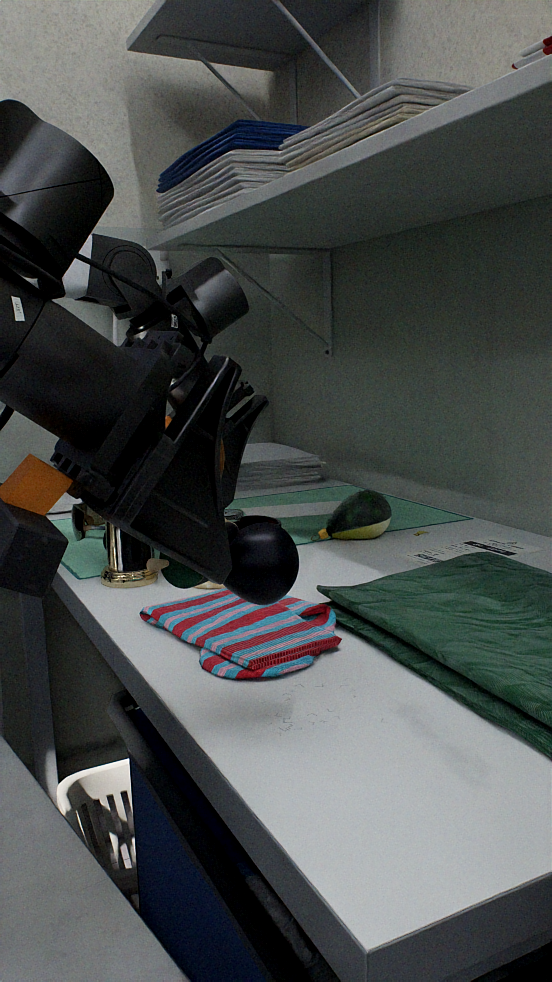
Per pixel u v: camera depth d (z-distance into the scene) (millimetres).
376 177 772
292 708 499
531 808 385
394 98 738
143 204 1412
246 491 1261
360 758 436
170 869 843
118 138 1375
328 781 414
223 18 1202
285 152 921
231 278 786
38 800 514
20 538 344
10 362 370
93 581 788
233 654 558
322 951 330
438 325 1095
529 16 890
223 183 1027
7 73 1281
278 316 1530
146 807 915
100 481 376
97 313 1405
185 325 787
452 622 588
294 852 357
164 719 512
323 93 1297
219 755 444
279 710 497
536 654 525
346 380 1329
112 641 625
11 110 358
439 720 477
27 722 1463
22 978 367
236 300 789
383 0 1127
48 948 385
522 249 938
